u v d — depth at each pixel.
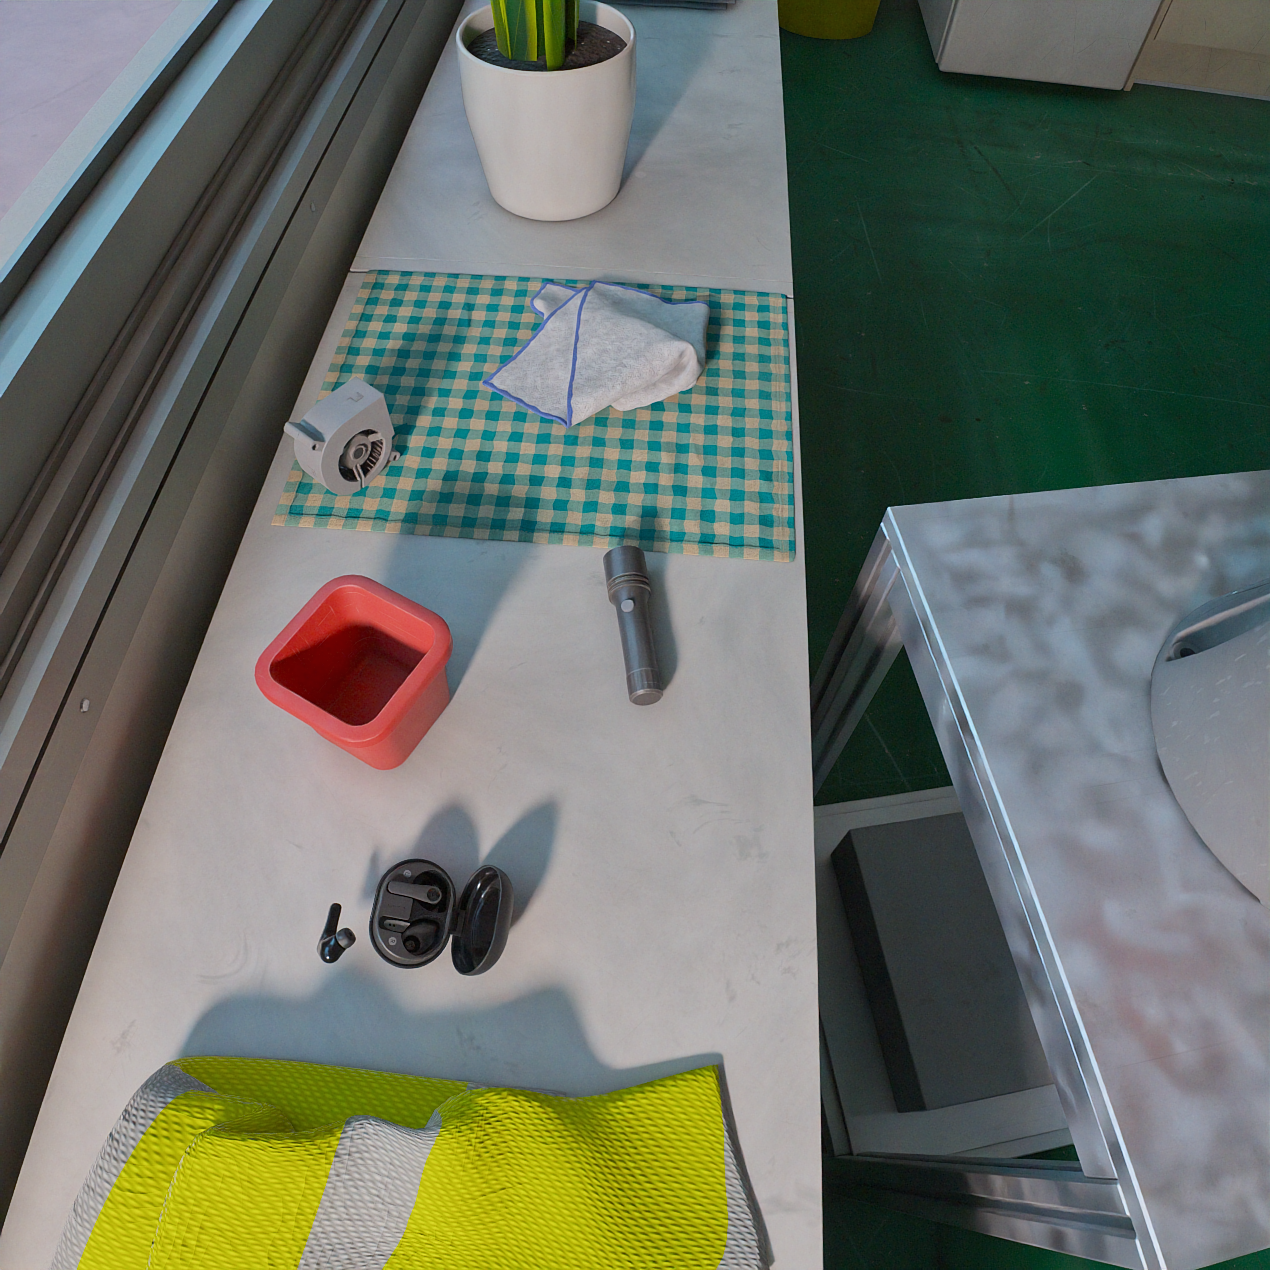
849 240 1.995
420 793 0.480
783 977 0.434
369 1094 0.383
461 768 0.488
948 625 0.533
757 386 0.651
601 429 0.624
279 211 0.615
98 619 0.452
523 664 0.524
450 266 0.720
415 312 0.687
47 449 0.450
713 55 0.926
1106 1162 0.403
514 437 0.618
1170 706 0.487
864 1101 0.942
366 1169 0.357
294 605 0.542
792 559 0.568
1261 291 1.957
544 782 0.485
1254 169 2.247
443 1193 0.354
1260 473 0.608
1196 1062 0.405
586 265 0.724
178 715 0.501
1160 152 2.266
